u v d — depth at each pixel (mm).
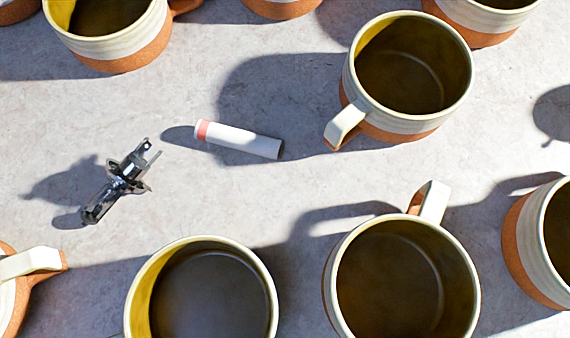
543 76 424
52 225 373
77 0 425
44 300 351
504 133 403
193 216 376
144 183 381
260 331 337
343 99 388
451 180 387
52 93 417
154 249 366
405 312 342
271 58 431
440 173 389
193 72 425
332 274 295
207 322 339
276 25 444
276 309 288
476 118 408
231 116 409
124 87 419
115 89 418
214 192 383
